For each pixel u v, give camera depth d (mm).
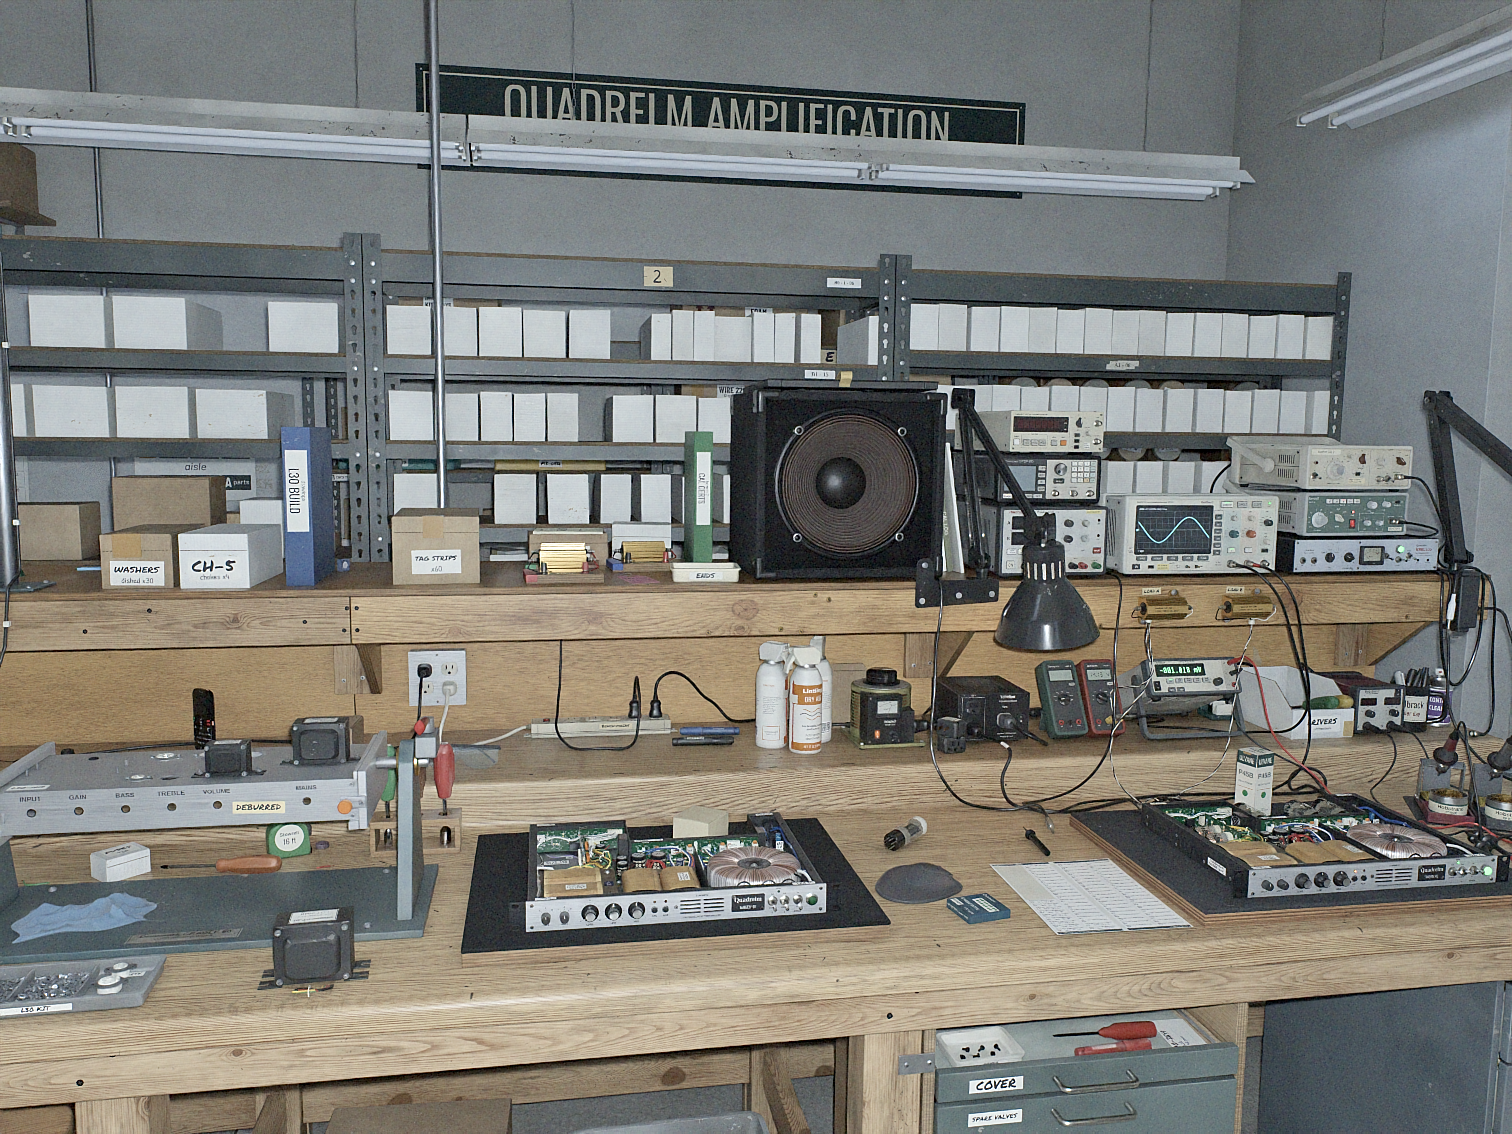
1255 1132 2699
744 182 4480
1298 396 2955
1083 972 1626
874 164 3467
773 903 1662
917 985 1582
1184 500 2394
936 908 1771
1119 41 4688
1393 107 3618
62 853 1961
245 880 1821
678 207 4451
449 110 4259
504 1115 2332
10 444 2022
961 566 2434
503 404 2608
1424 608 2496
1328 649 2826
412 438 2575
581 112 4343
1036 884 1868
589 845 1868
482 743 2352
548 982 1520
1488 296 3531
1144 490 2914
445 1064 1533
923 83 4565
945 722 2324
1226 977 1732
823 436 2271
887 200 4593
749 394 2282
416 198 4278
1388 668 3964
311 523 2121
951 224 4650
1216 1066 1779
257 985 1503
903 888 1829
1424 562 2514
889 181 3685
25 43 3994
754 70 4443
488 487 4443
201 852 1972
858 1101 1717
